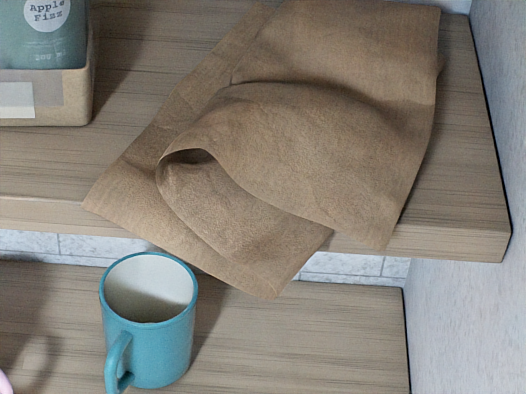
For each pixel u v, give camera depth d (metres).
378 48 0.687
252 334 0.932
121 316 0.902
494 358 0.636
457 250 0.620
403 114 0.657
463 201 0.625
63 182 0.611
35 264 0.971
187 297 0.876
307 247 0.584
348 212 0.591
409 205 0.619
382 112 0.652
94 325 0.925
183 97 0.666
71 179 0.613
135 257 0.866
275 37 0.702
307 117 0.615
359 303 0.967
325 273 0.977
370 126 0.630
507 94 0.651
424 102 0.661
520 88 0.620
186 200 0.586
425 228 0.608
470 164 0.649
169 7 0.747
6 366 0.885
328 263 0.968
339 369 0.911
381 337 0.940
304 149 0.608
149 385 0.872
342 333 0.941
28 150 0.628
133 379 0.861
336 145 0.614
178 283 0.879
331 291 0.975
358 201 0.595
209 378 0.894
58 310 0.934
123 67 0.693
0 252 0.968
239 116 0.594
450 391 0.751
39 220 0.610
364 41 0.691
